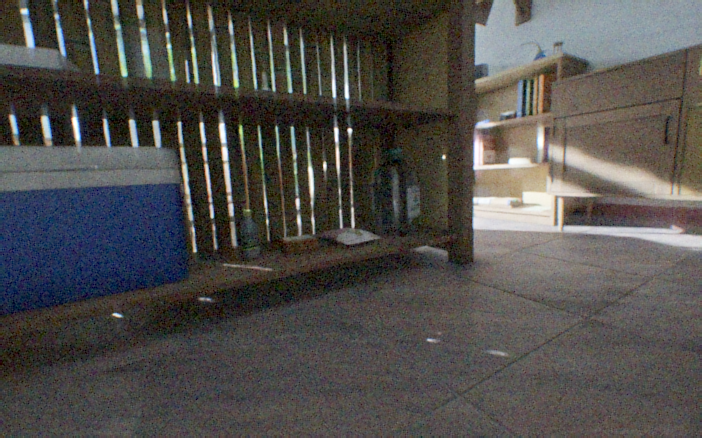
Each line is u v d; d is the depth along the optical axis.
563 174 1.631
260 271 0.815
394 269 1.162
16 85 0.578
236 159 1.121
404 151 1.425
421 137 1.321
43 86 0.590
